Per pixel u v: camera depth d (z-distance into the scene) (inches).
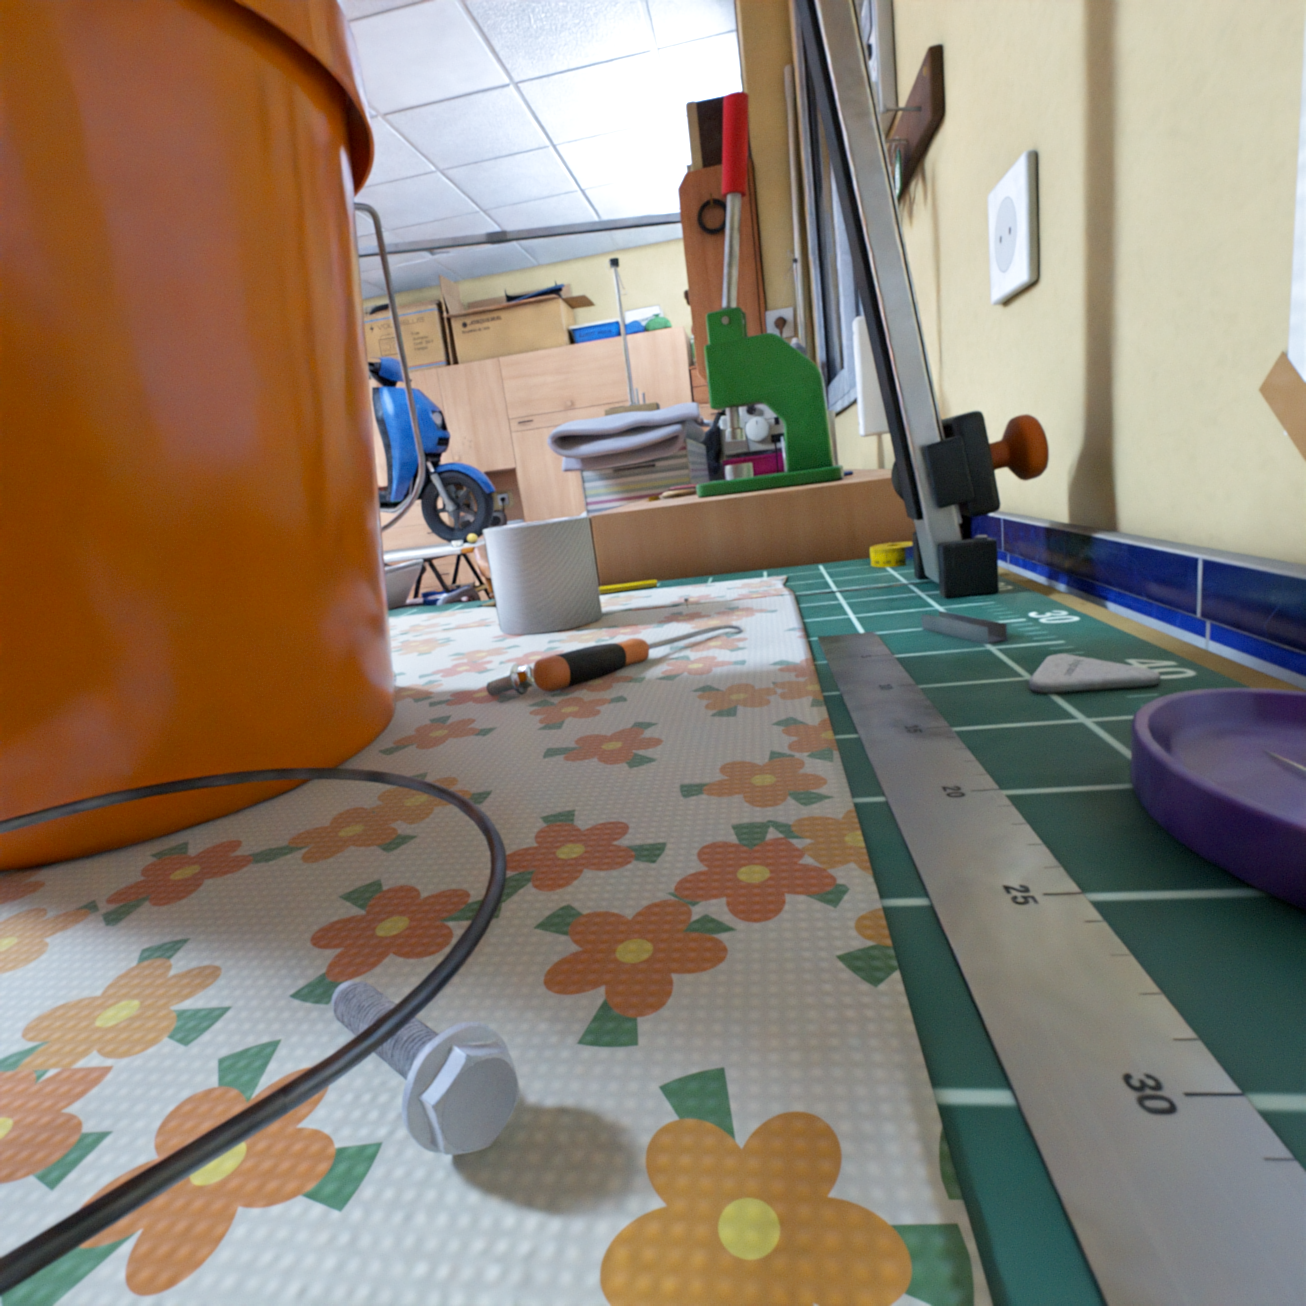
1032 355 21.25
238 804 9.78
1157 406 14.94
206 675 9.20
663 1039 4.89
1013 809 7.31
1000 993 4.92
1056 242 18.94
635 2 102.73
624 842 7.67
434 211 165.03
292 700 10.14
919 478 17.94
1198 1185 3.54
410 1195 4.01
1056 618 14.59
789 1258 3.44
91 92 7.52
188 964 6.50
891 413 18.15
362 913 6.96
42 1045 5.67
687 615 19.85
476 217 171.67
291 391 9.71
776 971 5.40
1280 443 11.54
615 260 62.50
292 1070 5.06
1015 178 20.34
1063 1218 3.50
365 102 11.04
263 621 9.65
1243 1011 4.56
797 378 30.85
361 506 11.40
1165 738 7.26
